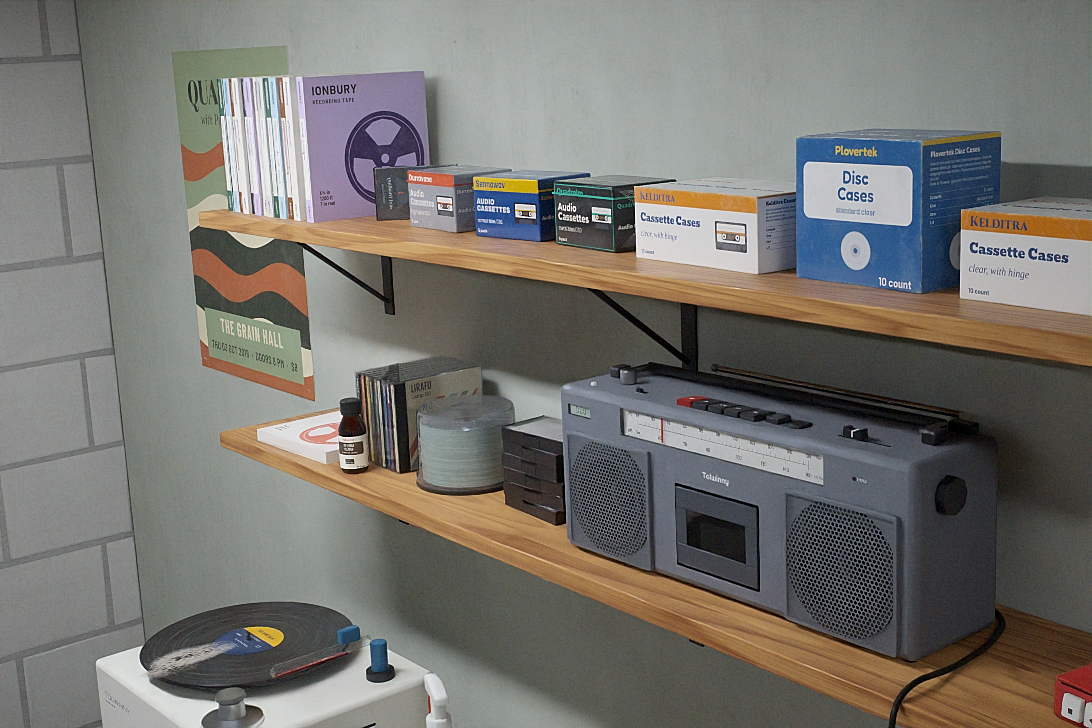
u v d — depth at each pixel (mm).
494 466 1847
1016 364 1361
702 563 1464
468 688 2221
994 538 1333
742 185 1441
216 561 2888
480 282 2019
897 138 1223
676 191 1427
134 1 2754
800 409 1442
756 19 1542
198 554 2953
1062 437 1336
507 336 1990
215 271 2670
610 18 1721
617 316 1800
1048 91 1289
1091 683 1160
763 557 1399
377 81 1958
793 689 1665
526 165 1894
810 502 1334
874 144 1232
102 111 2962
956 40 1354
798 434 1353
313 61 2275
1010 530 1397
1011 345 1078
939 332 1127
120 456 3170
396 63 2093
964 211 1173
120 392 3140
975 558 1318
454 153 2017
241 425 2696
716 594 1473
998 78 1326
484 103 1943
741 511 1409
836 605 1331
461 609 2199
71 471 3107
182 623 2191
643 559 1535
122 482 3181
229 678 1990
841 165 1264
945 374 1426
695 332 1690
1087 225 1085
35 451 3054
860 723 1592
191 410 2863
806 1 1486
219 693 1914
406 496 1842
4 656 3076
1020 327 1070
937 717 1193
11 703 3099
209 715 1926
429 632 2285
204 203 2659
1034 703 1210
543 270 1506
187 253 2757
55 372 3057
